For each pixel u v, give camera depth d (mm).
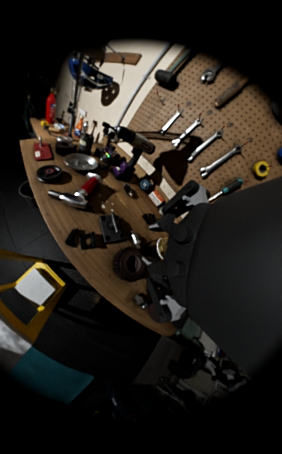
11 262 417
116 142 438
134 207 370
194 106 123
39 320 121
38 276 431
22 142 134
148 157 390
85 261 190
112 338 639
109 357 481
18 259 260
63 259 772
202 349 125
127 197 370
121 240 273
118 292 202
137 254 233
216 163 217
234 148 141
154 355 695
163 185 462
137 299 206
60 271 707
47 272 542
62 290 446
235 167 182
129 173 384
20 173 630
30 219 659
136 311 202
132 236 277
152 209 450
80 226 214
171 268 55
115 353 539
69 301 632
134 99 203
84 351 418
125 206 344
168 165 361
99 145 445
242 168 164
